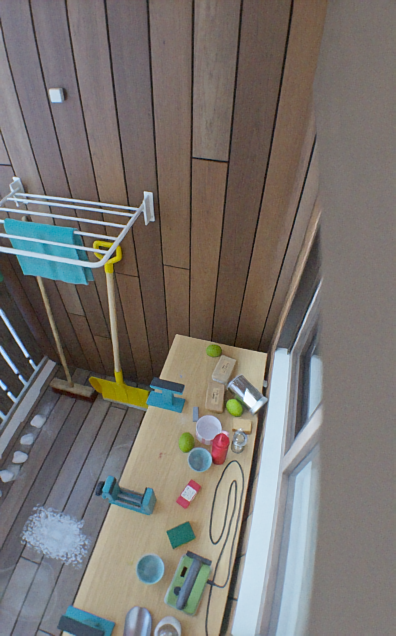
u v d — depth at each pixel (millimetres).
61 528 1733
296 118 898
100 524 1758
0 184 1345
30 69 961
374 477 97
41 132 1124
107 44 865
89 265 978
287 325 1306
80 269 1200
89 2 785
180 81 901
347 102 260
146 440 1214
